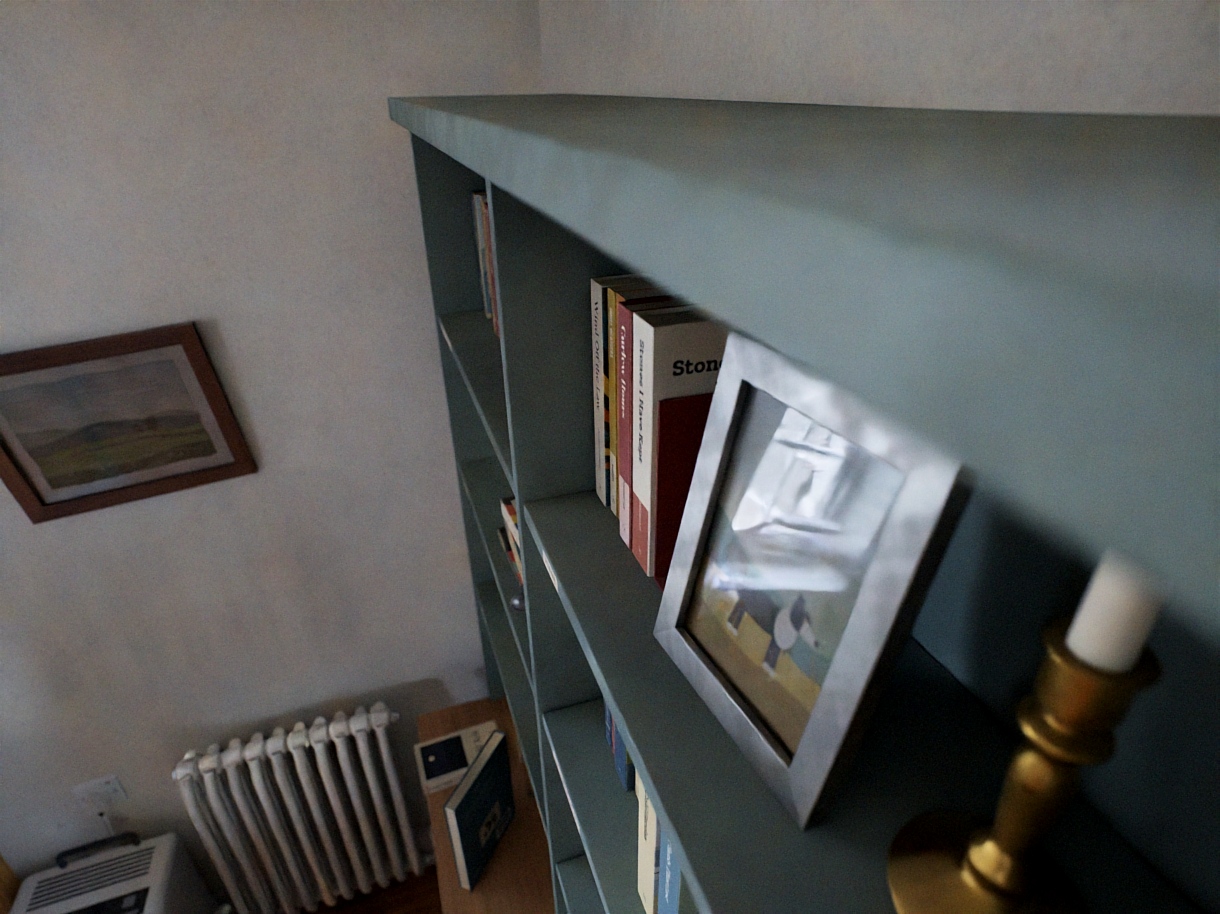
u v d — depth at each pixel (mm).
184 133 1067
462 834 1168
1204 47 291
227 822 1530
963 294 87
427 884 2003
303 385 1302
